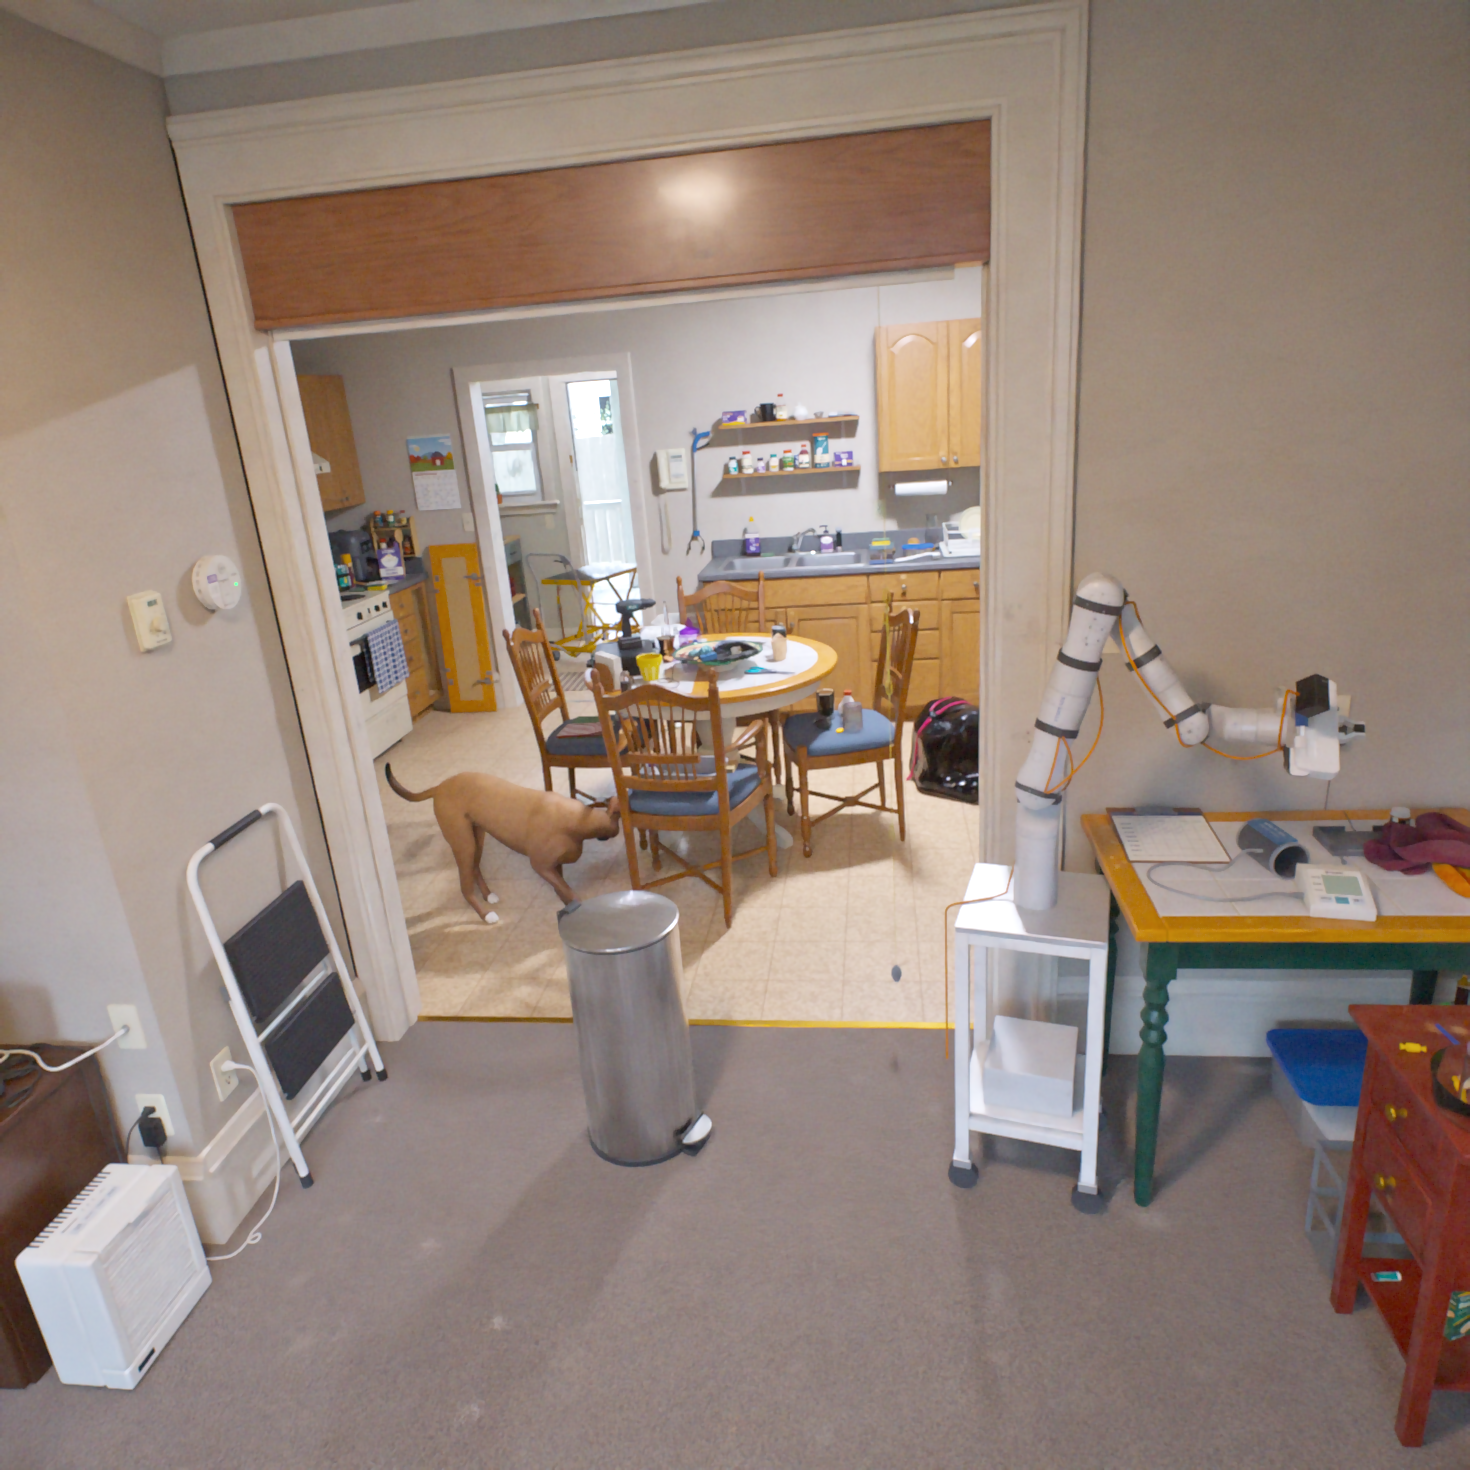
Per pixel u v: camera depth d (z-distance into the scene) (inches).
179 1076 91.34
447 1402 78.54
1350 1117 96.63
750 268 92.46
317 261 97.21
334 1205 99.29
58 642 79.28
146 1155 94.10
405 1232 95.31
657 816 141.73
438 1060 120.45
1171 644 97.71
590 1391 78.52
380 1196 99.98
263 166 93.62
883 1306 83.80
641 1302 85.94
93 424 83.47
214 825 97.08
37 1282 78.38
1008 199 86.64
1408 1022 71.99
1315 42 80.89
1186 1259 85.96
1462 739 97.08
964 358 210.34
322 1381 81.07
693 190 90.97
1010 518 95.23
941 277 91.95
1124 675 99.26
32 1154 83.02
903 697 159.00
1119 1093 106.17
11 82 76.40
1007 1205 92.99
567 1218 95.46
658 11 86.05
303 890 107.72
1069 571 95.75
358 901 118.69
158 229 91.76
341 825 115.66
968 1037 89.70
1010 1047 94.71
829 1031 120.14
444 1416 77.46
